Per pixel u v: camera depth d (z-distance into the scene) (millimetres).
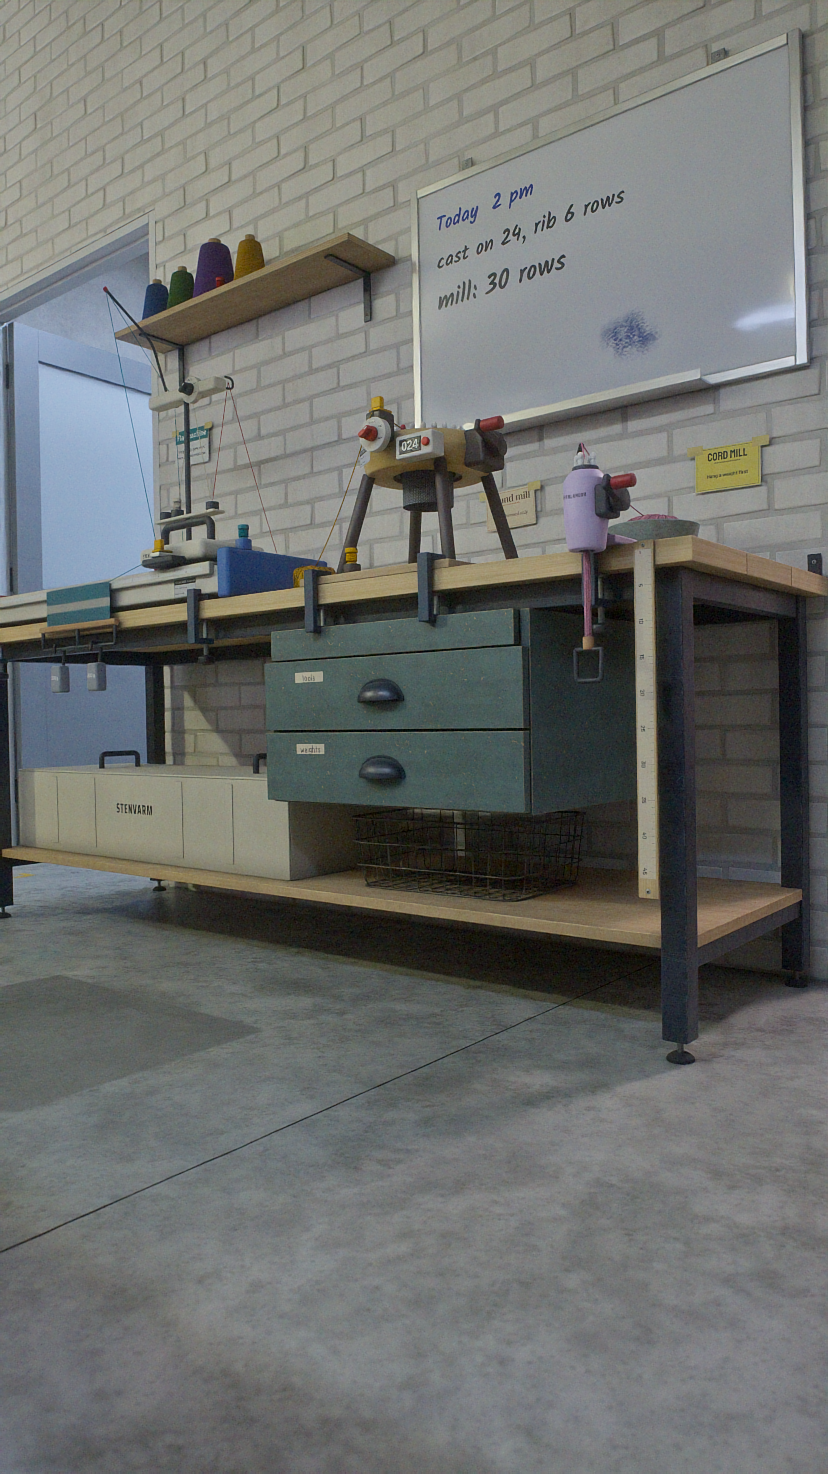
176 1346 805
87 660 2818
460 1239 966
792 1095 1311
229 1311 853
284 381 2718
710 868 1998
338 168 2573
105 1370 775
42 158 3432
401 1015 1705
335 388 2602
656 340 2026
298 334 2678
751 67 1889
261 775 2150
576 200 2131
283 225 2705
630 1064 1443
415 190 2419
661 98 2004
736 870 1965
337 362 2595
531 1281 891
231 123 2824
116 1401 739
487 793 1600
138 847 2339
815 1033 1561
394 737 1718
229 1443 693
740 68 1902
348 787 1787
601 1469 662
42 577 3897
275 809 2035
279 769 1897
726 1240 952
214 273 2692
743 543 1940
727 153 1923
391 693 1700
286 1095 1349
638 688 1423
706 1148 1157
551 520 2206
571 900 1747
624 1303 853
